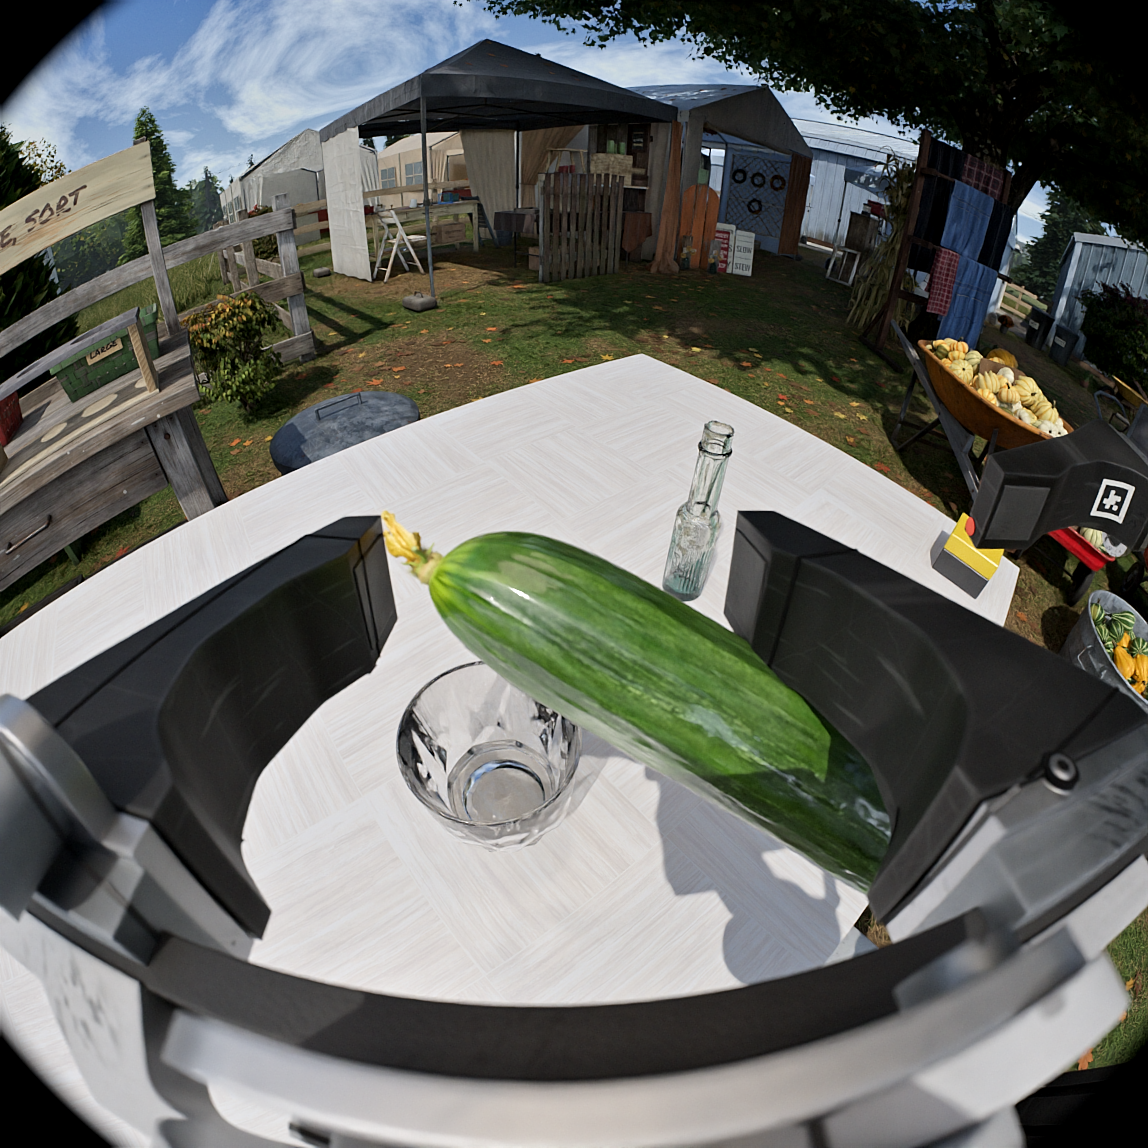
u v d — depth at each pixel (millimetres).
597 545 494
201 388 1961
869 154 8948
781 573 85
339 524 95
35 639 352
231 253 4688
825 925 243
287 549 83
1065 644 1247
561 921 253
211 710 55
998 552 434
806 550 83
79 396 743
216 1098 124
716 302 4156
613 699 85
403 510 525
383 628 99
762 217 7639
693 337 3261
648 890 269
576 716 90
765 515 100
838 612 75
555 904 261
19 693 299
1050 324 6017
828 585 77
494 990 219
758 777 84
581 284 4356
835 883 263
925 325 3990
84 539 1588
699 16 3319
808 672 84
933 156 2269
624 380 789
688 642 87
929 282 2814
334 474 575
